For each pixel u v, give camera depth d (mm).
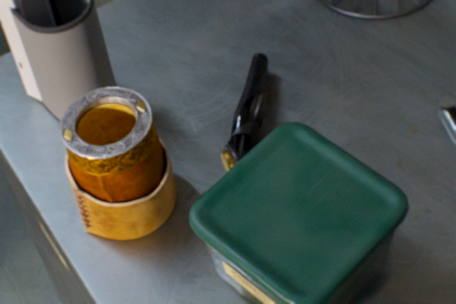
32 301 1871
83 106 982
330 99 1120
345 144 1081
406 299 964
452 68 1133
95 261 1018
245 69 1157
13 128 1133
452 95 1109
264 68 1117
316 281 871
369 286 975
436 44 1156
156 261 1012
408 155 1065
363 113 1104
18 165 1100
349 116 1104
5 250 1944
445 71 1131
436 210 1021
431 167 1054
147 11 1227
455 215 1016
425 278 976
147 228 1024
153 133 971
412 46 1158
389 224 897
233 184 940
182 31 1202
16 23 1040
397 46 1159
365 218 906
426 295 965
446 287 968
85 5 1069
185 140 1102
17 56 1098
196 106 1130
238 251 894
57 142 1115
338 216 909
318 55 1161
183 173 1076
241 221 915
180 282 995
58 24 1108
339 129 1094
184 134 1107
